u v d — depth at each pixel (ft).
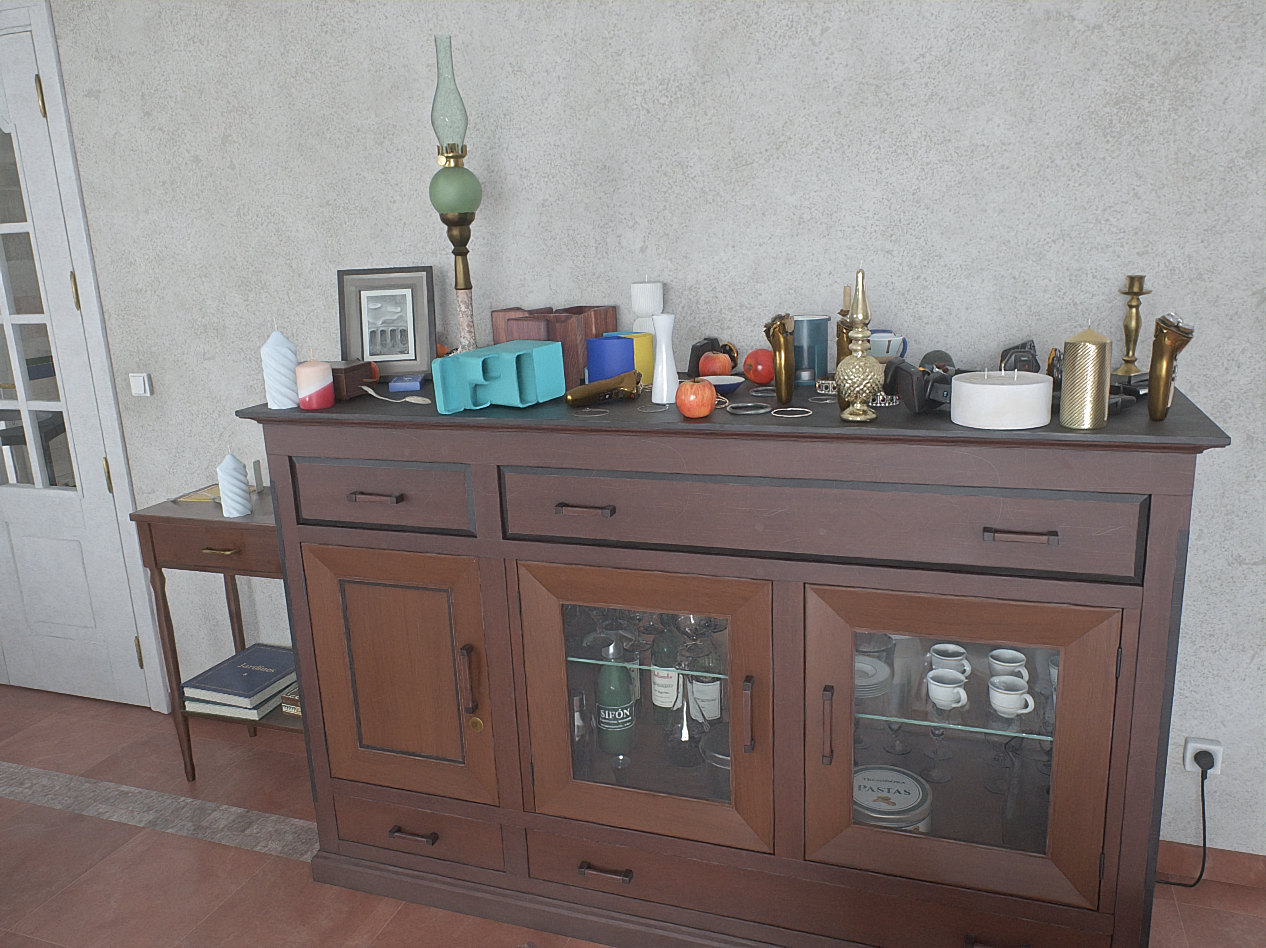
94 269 9.103
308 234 8.252
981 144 6.376
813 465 5.381
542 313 7.343
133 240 8.888
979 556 5.204
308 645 6.927
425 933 6.798
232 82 8.144
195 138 8.400
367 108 7.788
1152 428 4.814
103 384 9.380
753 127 6.830
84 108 8.716
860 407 5.256
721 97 6.854
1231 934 6.460
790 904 6.115
